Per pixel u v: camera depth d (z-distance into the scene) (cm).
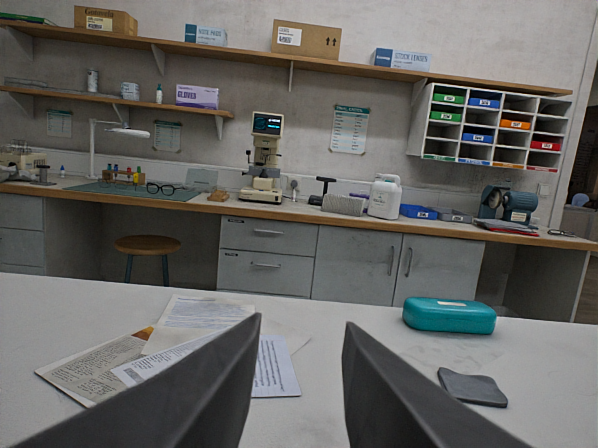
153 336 55.4
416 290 188.6
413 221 191.9
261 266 183.5
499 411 48.0
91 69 215.3
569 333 74.5
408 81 226.5
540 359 62.7
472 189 243.9
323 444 39.4
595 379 58.3
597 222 635.6
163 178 225.6
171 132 230.3
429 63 209.5
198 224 236.3
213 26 221.1
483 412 47.4
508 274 252.6
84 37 205.5
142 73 224.2
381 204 188.2
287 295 187.2
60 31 198.0
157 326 58.4
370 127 234.6
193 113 220.3
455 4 223.8
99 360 48.8
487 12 225.3
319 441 39.7
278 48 204.3
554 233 196.7
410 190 232.4
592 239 642.2
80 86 224.2
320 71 225.8
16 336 52.7
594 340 72.6
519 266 242.1
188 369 6.1
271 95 229.1
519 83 233.2
